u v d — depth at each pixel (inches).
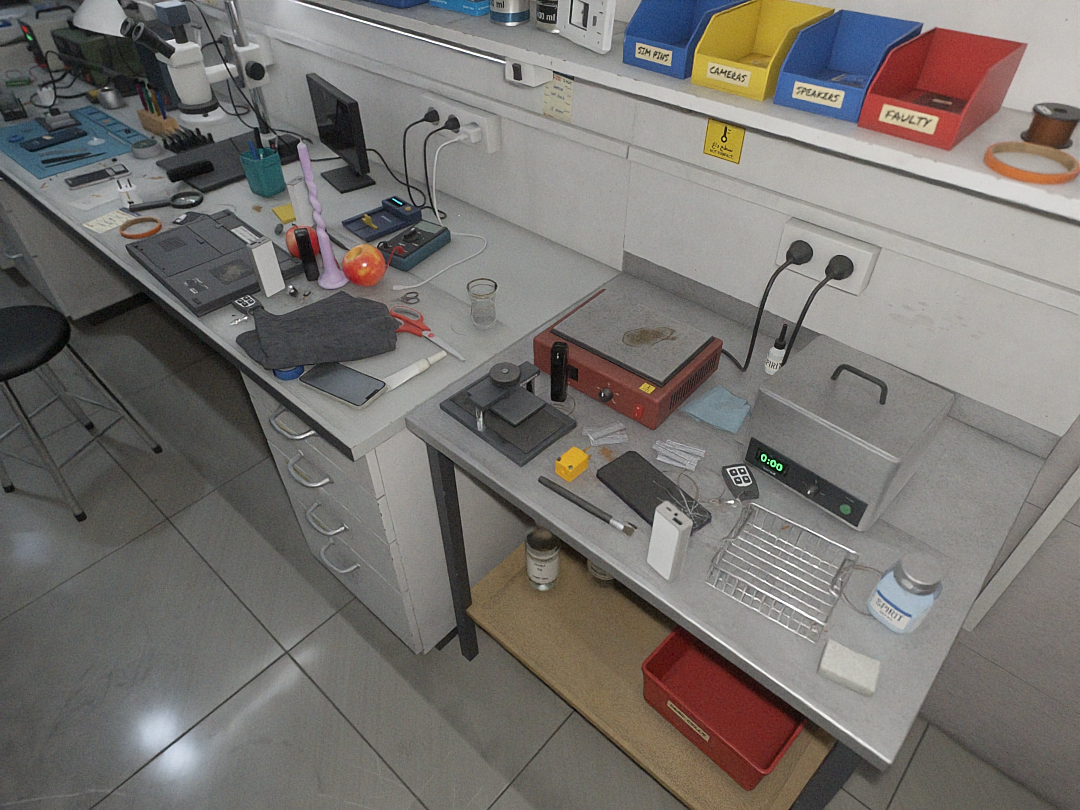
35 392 92.30
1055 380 38.36
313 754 58.36
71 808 55.37
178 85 64.74
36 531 75.48
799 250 42.40
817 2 36.76
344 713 60.88
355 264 52.29
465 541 58.43
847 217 41.16
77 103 85.21
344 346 47.33
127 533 75.27
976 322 39.63
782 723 51.53
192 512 77.39
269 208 64.80
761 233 46.04
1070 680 48.39
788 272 46.17
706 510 37.99
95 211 64.43
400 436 45.55
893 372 37.69
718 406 43.91
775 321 49.04
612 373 42.77
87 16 67.95
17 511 77.51
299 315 49.80
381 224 61.67
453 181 65.22
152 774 57.23
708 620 33.43
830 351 39.05
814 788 35.05
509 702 61.57
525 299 53.63
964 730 57.79
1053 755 52.79
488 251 58.96
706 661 55.11
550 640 56.63
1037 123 29.90
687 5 40.09
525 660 55.37
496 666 64.03
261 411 55.13
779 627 33.15
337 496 52.91
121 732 59.72
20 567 72.08
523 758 58.09
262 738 59.32
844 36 36.02
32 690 62.46
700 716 46.98
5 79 91.85
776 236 45.41
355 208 64.76
